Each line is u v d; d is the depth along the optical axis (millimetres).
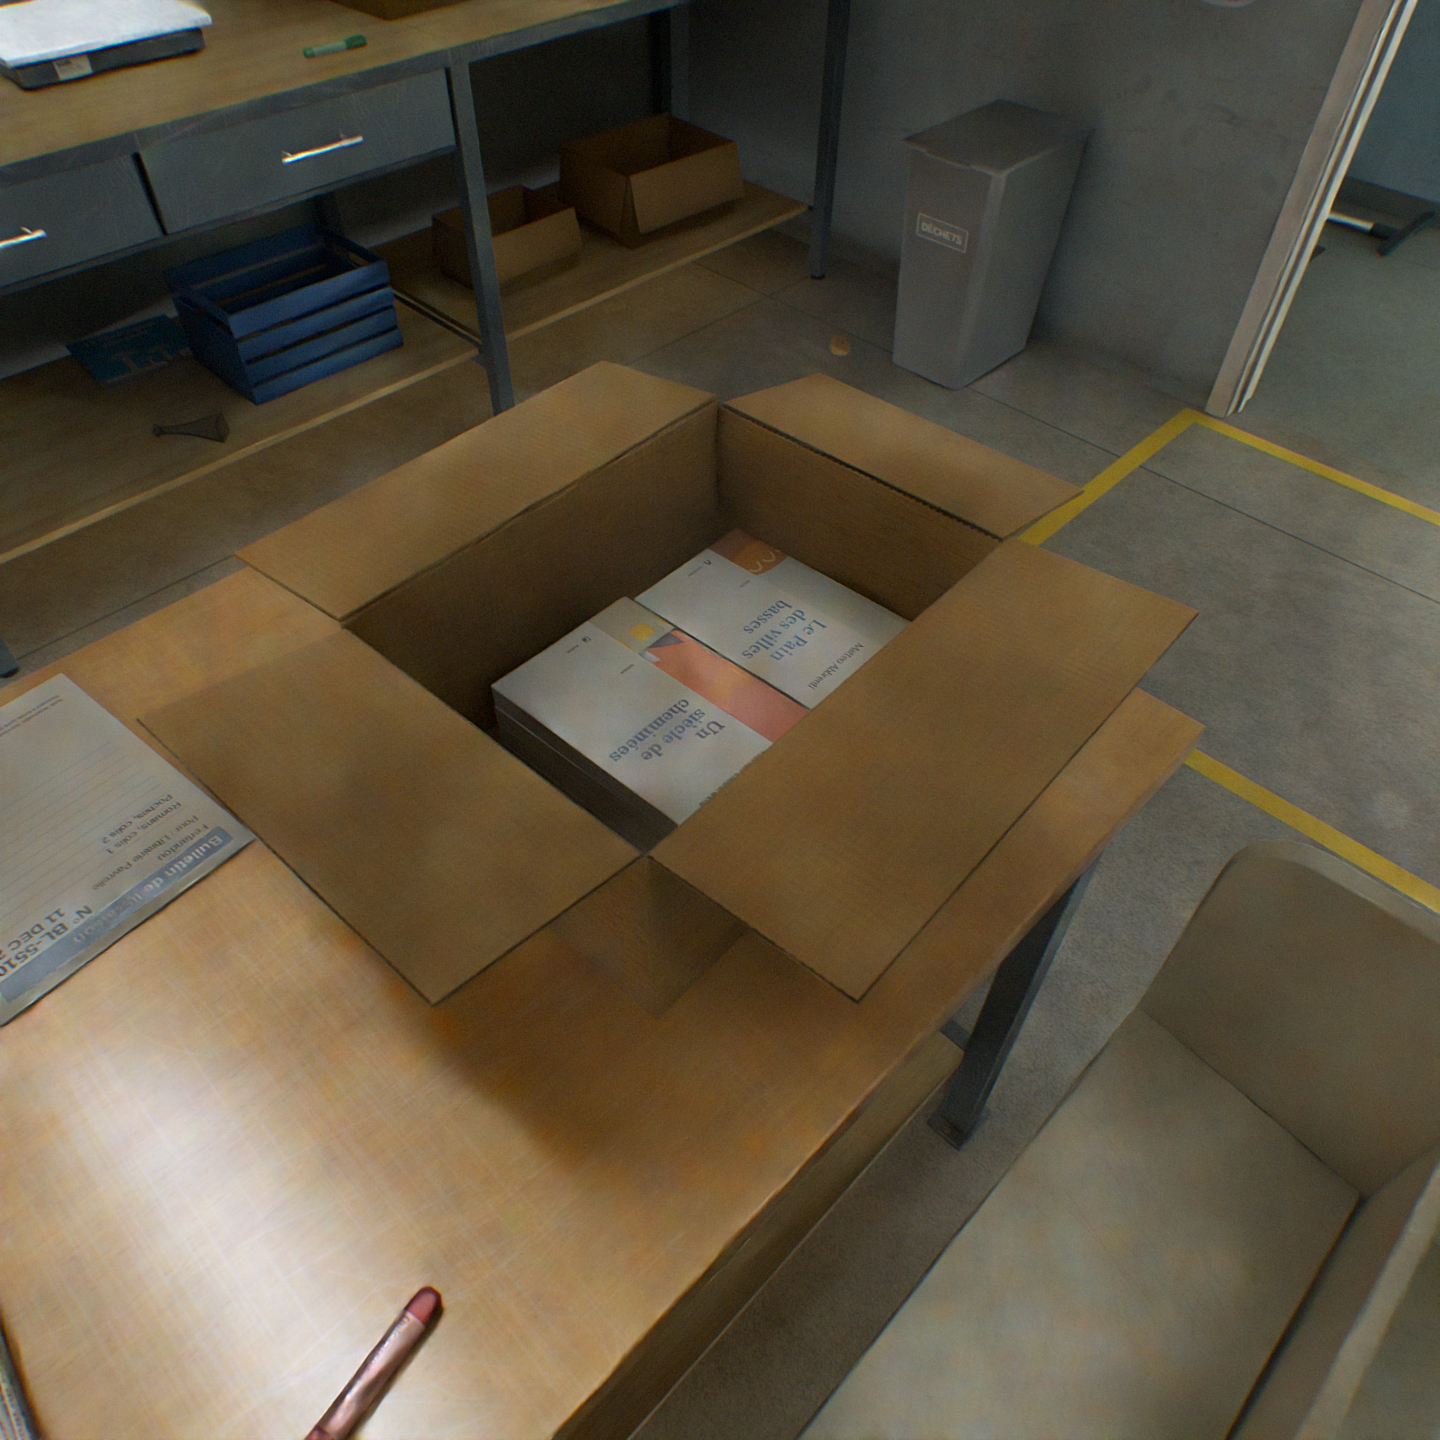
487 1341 628
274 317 2400
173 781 907
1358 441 2827
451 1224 672
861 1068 744
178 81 1973
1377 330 3234
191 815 883
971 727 680
